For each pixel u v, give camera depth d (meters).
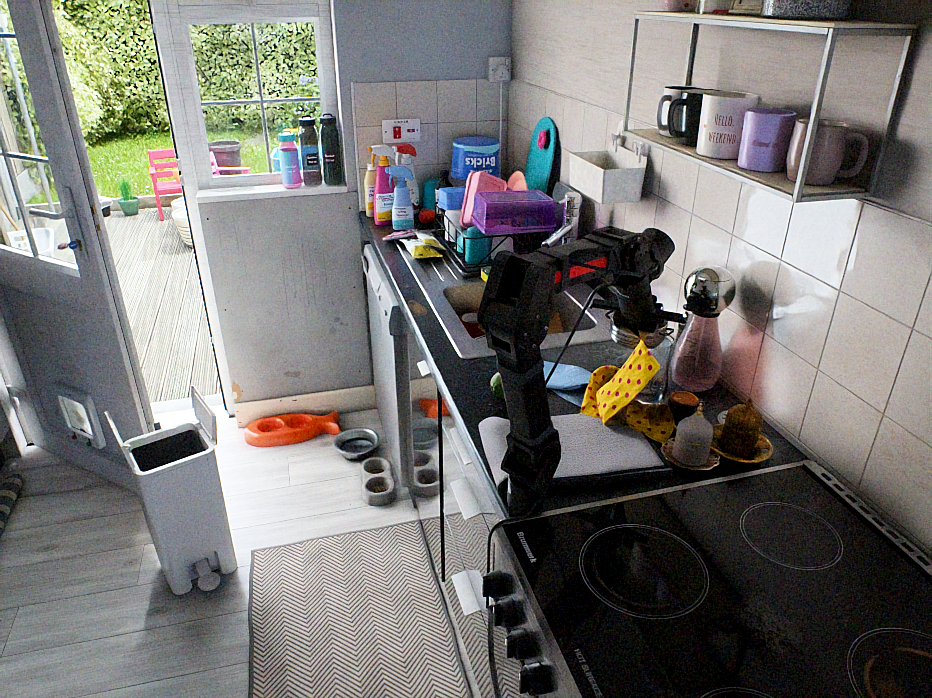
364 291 2.835
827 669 0.851
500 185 2.232
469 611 1.547
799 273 1.242
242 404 2.909
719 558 1.023
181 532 2.040
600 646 0.885
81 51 7.684
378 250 2.282
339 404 3.033
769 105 1.212
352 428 2.857
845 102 1.098
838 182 1.104
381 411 2.745
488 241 2.166
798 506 1.126
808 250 1.212
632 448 1.258
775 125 1.119
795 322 1.268
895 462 1.084
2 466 2.705
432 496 1.948
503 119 2.660
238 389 2.883
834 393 1.195
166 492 1.956
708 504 1.131
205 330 3.809
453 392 1.475
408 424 2.233
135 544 2.328
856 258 1.110
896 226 1.027
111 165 7.396
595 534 1.069
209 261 2.605
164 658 1.927
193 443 2.161
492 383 1.430
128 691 1.832
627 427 1.318
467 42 2.500
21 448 2.776
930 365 1.000
